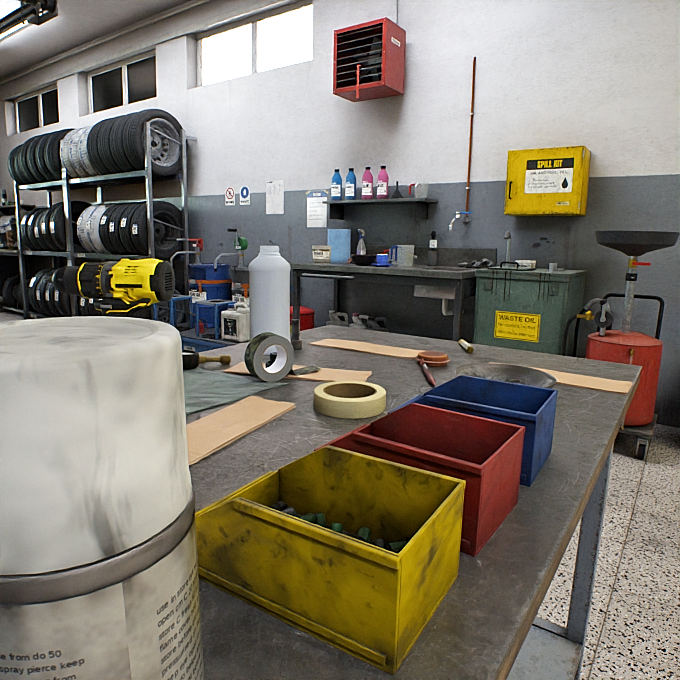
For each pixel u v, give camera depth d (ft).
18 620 0.361
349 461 1.313
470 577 1.203
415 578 0.953
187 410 2.332
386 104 12.685
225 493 1.588
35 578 0.358
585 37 9.988
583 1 9.906
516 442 1.457
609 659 4.322
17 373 0.336
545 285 9.422
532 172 10.286
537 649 3.560
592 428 2.199
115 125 15.698
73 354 0.356
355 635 0.951
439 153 12.089
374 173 13.155
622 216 10.095
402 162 12.666
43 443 0.349
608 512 6.800
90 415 0.362
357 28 11.531
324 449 1.350
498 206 11.480
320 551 0.965
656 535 6.242
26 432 0.344
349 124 13.369
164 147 16.534
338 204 13.582
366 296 13.820
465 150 11.723
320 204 14.250
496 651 0.978
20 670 0.369
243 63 15.802
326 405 2.306
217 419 2.207
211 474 1.714
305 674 0.919
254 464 1.799
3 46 19.737
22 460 0.346
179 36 16.466
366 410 2.287
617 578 5.422
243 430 2.084
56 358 0.348
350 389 2.553
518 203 10.534
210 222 16.882
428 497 1.207
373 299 13.708
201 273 15.389
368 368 3.182
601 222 10.330
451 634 1.022
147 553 0.404
